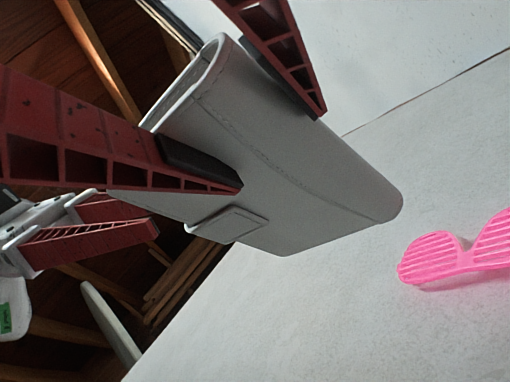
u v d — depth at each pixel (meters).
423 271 0.236
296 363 0.301
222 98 0.070
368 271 0.324
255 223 0.124
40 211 0.205
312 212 0.122
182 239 2.908
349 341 0.268
